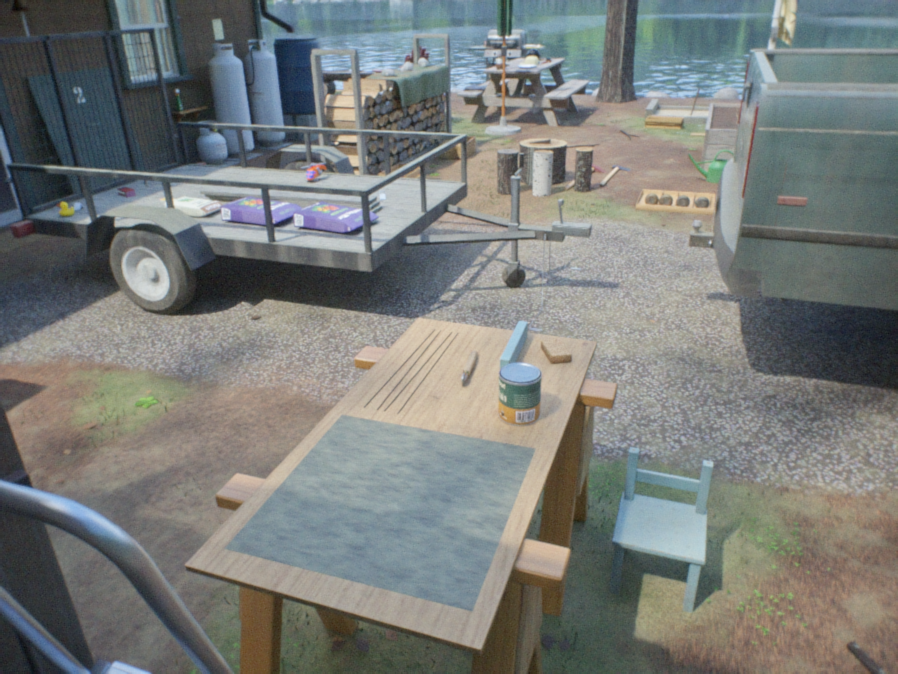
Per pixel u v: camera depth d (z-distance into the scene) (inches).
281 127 207.47
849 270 106.96
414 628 48.15
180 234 149.56
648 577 86.98
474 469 64.04
